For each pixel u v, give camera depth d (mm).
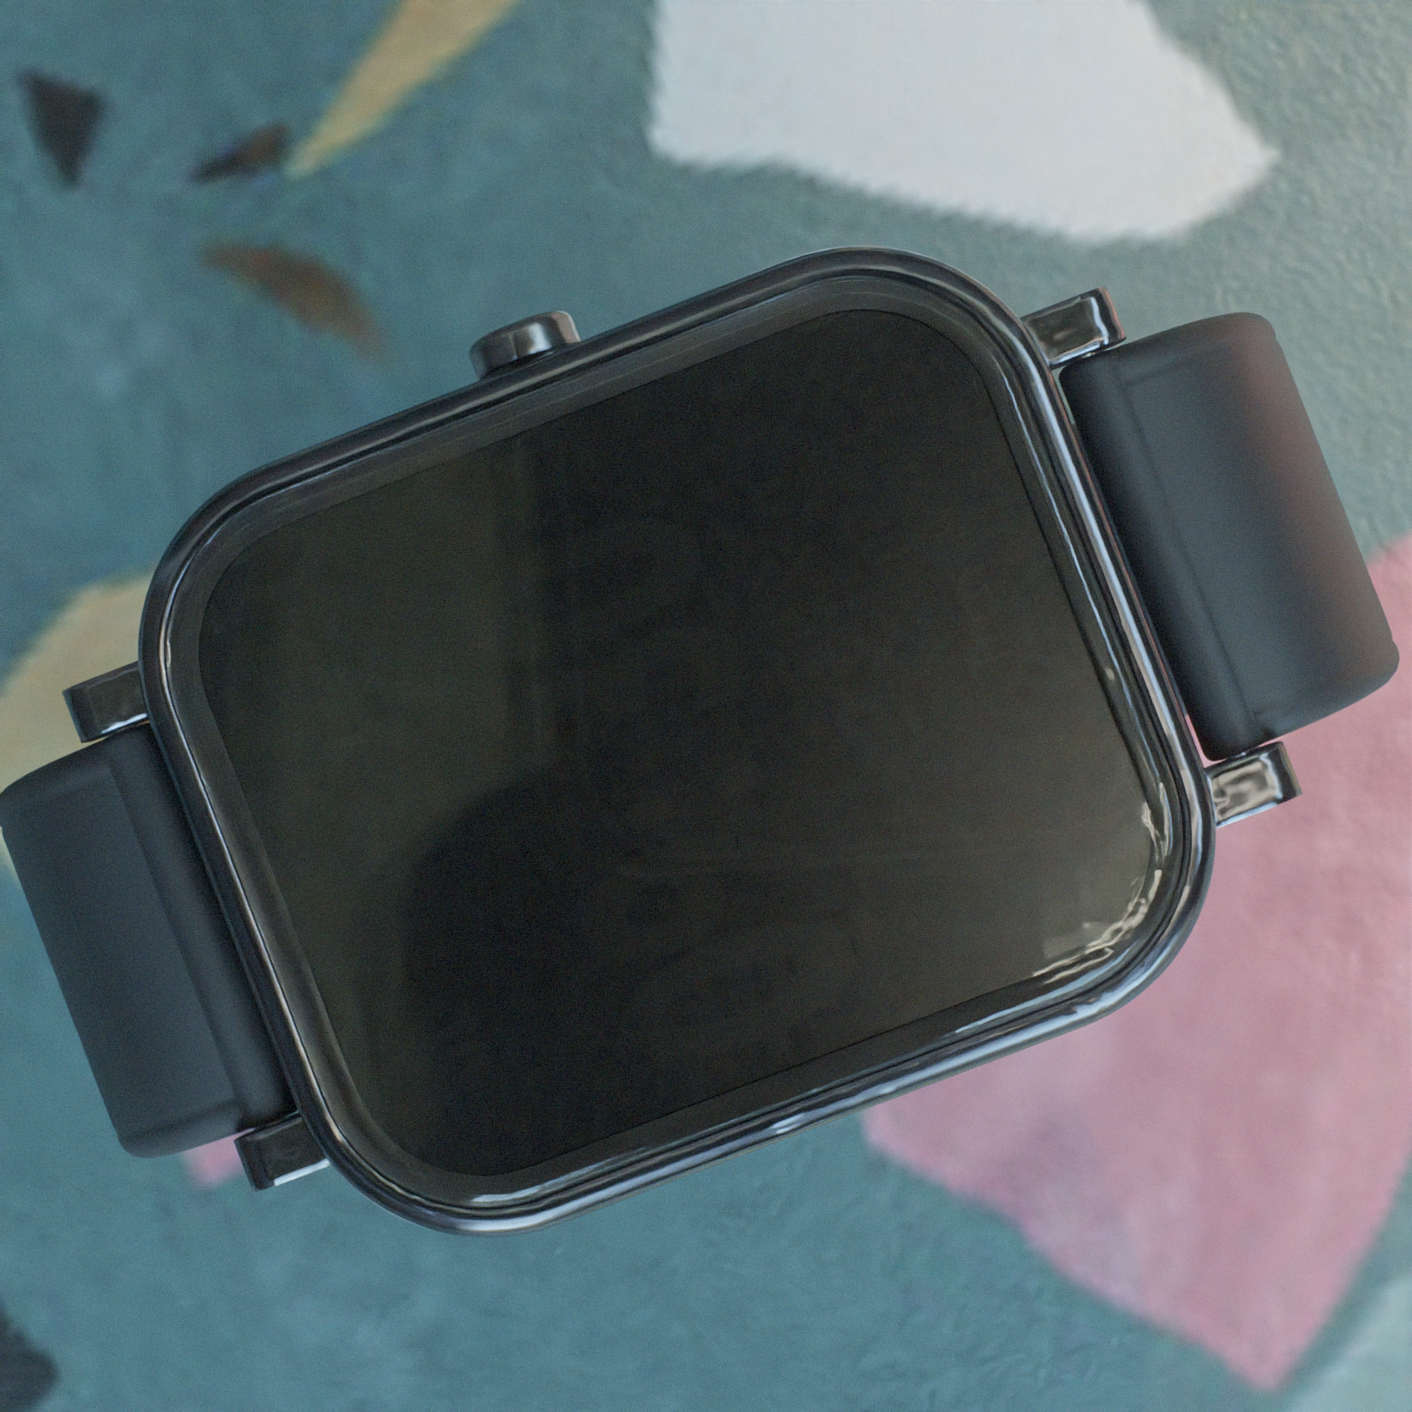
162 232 133
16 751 133
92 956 98
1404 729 132
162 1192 133
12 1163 133
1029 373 92
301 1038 94
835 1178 132
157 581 94
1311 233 132
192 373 133
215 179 133
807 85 132
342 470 93
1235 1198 132
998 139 132
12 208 133
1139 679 92
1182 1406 132
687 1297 132
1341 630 97
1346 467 132
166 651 93
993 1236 132
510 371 93
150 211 133
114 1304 133
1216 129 132
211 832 94
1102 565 92
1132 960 93
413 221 133
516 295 133
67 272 133
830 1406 132
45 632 133
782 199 132
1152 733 92
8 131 133
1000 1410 132
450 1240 133
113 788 96
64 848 97
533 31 133
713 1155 93
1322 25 132
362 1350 133
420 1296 133
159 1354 133
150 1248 133
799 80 132
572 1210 93
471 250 133
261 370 133
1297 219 132
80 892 97
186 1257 133
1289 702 95
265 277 133
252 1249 133
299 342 133
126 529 133
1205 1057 132
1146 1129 132
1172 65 132
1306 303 132
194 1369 133
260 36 133
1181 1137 132
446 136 133
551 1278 132
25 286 133
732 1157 93
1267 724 95
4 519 133
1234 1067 132
